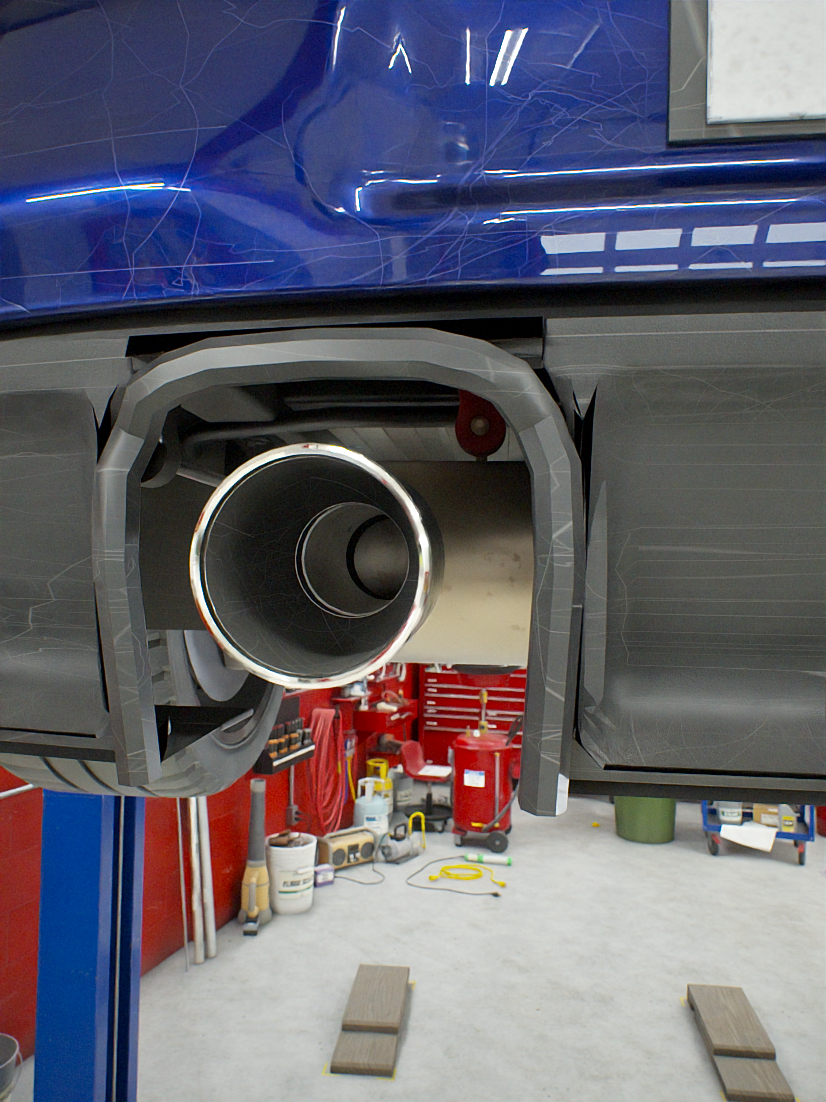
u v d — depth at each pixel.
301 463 0.361
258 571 0.417
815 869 5.426
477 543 0.600
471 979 3.844
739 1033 3.272
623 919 4.564
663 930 4.426
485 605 0.605
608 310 0.354
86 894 2.429
